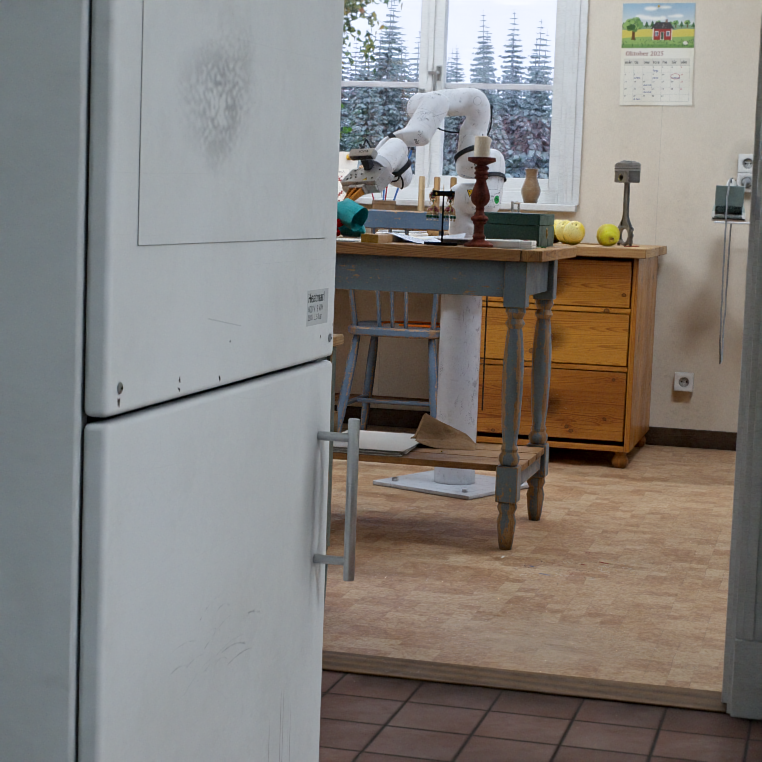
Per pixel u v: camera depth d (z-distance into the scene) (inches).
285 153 64.14
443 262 175.61
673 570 169.62
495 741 113.54
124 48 49.35
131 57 49.87
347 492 70.50
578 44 256.94
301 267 67.11
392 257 176.90
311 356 69.15
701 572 169.16
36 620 50.91
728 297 255.32
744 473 120.01
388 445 185.08
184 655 57.15
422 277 176.30
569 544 180.76
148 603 53.76
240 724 63.29
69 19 48.93
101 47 48.85
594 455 246.47
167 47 52.35
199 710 58.90
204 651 59.03
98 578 50.38
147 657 53.96
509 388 174.47
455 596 154.95
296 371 67.59
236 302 60.01
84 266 49.70
